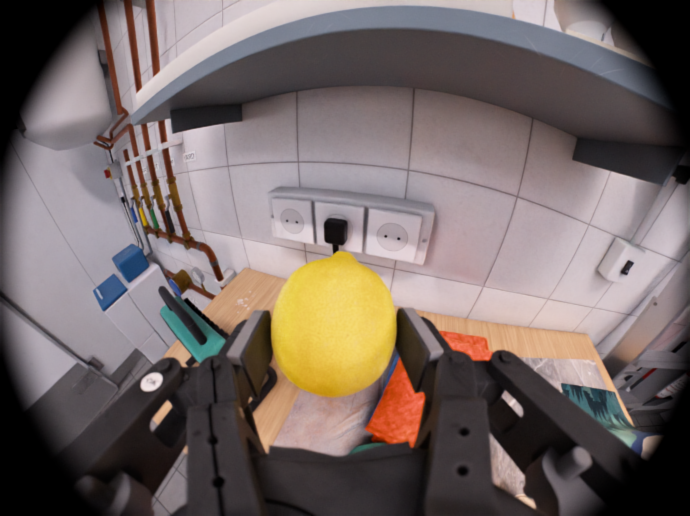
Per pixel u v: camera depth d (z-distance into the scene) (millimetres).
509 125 214
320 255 473
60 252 447
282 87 240
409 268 420
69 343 474
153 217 484
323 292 80
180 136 400
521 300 366
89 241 614
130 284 707
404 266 421
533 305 360
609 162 115
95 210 623
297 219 372
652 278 175
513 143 227
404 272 429
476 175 281
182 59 112
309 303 78
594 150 136
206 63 109
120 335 839
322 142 332
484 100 200
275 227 411
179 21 197
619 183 156
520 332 383
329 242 348
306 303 78
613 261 200
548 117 151
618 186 159
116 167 566
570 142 176
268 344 88
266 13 82
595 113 77
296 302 80
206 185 468
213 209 507
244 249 550
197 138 391
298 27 84
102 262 715
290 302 83
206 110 248
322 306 77
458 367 53
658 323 145
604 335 302
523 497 96
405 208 312
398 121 277
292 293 85
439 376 51
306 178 381
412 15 65
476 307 418
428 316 452
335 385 72
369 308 81
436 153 287
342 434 245
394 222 320
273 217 397
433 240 371
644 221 141
